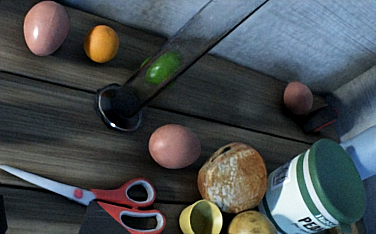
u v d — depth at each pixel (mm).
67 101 519
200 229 548
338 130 957
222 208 556
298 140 822
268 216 630
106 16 650
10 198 412
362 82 925
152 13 662
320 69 892
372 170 680
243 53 798
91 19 614
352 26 766
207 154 635
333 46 819
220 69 762
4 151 433
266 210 632
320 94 996
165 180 559
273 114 804
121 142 543
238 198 563
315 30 763
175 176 574
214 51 779
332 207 549
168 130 532
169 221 530
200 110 672
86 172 489
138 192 522
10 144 442
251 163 564
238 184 560
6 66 483
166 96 638
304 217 587
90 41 541
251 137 725
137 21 673
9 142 442
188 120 644
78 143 501
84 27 597
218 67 761
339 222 561
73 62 554
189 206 531
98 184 491
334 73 916
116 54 613
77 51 568
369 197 856
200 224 551
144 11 654
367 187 866
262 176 574
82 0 609
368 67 914
